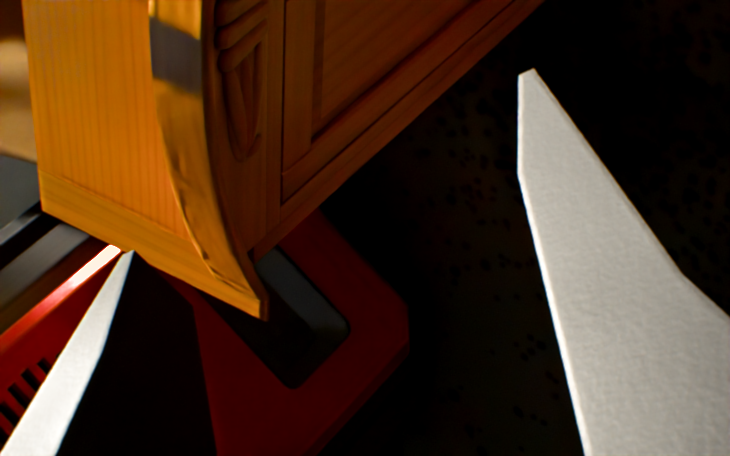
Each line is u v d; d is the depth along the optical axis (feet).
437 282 1.292
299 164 0.643
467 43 0.745
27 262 1.145
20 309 1.111
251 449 1.123
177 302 0.524
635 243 0.370
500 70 1.136
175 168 0.571
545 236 0.393
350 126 0.670
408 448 1.431
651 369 0.335
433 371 1.355
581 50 1.086
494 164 1.188
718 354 0.327
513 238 1.218
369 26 0.653
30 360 1.064
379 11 0.656
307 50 0.611
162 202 0.633
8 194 1.572
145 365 0.492
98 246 1.167
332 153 0.666
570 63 1.092
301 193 0.655
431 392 1.371
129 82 0.604
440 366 1.346
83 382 0.465
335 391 1.183
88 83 0.619
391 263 1.311
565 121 0.428
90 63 0.611
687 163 1.087
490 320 1.282
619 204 0.386
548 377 1.280
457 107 1.178
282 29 0.587
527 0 0.790
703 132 1.065
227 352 1.149
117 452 0.467
